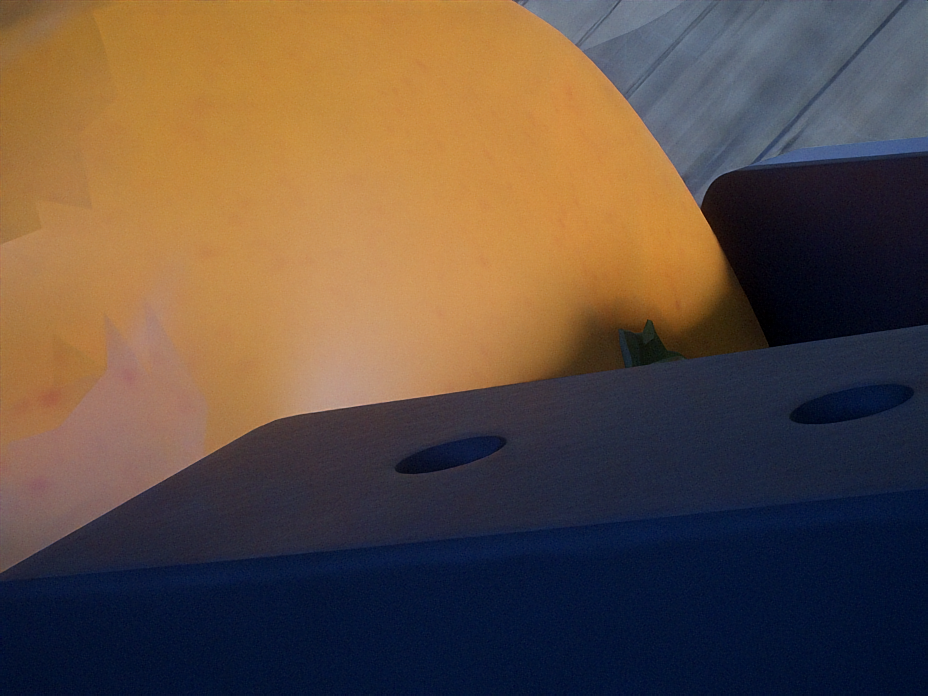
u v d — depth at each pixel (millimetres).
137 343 87
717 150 187
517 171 102
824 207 124
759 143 186
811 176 124
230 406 86
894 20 184
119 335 87
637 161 115
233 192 90
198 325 87
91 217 88
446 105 100
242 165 90
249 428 86
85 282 87
